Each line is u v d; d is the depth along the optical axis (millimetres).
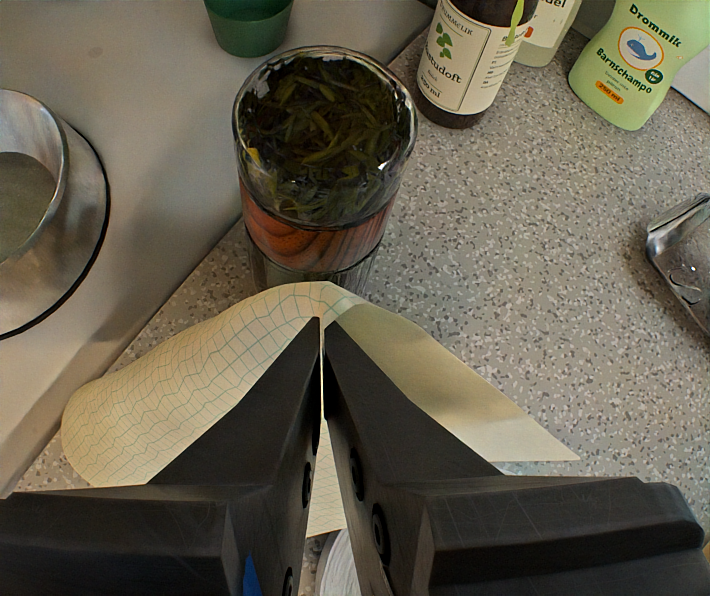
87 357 369
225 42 452
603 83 400
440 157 394
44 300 363
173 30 473
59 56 453
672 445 340
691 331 370
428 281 360
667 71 361
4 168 401
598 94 411
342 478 104
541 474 326
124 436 216
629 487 52
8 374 357
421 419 86
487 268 368
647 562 51
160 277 394
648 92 382
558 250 379
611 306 369
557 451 236
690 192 413
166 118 440
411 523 57
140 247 400
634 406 346
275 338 141
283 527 80
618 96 399
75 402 248
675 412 348
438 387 193
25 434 345
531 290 366
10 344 365
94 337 374
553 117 420
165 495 55
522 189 393
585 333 360
